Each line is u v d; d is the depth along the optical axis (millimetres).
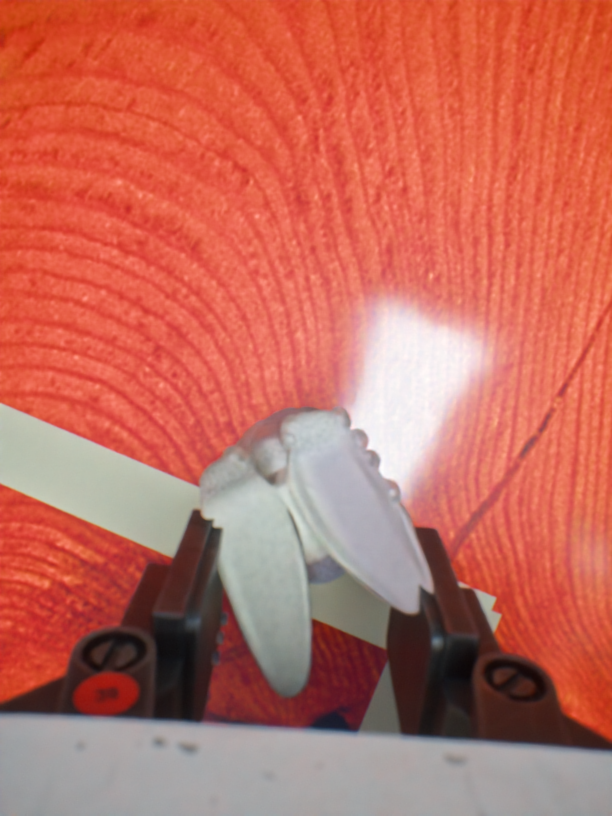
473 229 212
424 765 62
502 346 209
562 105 214
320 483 132
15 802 54
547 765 63
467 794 59
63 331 214
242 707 205
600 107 213
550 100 214
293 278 213
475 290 211
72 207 217
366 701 204
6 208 218
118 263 215
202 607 106
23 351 214
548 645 203
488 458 207
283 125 216
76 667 91
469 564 205
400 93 216
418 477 207
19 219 217
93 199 217
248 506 132
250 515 131
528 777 61
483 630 117
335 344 211
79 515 210
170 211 216
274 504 130
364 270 212
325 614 205
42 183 218
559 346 209
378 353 210
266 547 128
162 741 62
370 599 205
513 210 212
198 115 218
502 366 209
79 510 210
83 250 216
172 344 213
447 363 210
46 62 221
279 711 204
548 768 63
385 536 124
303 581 122
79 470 211
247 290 213
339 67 217
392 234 213
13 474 212
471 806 58
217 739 63
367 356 211
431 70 216
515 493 206
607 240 210
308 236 214
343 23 218
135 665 93
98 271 215
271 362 211
